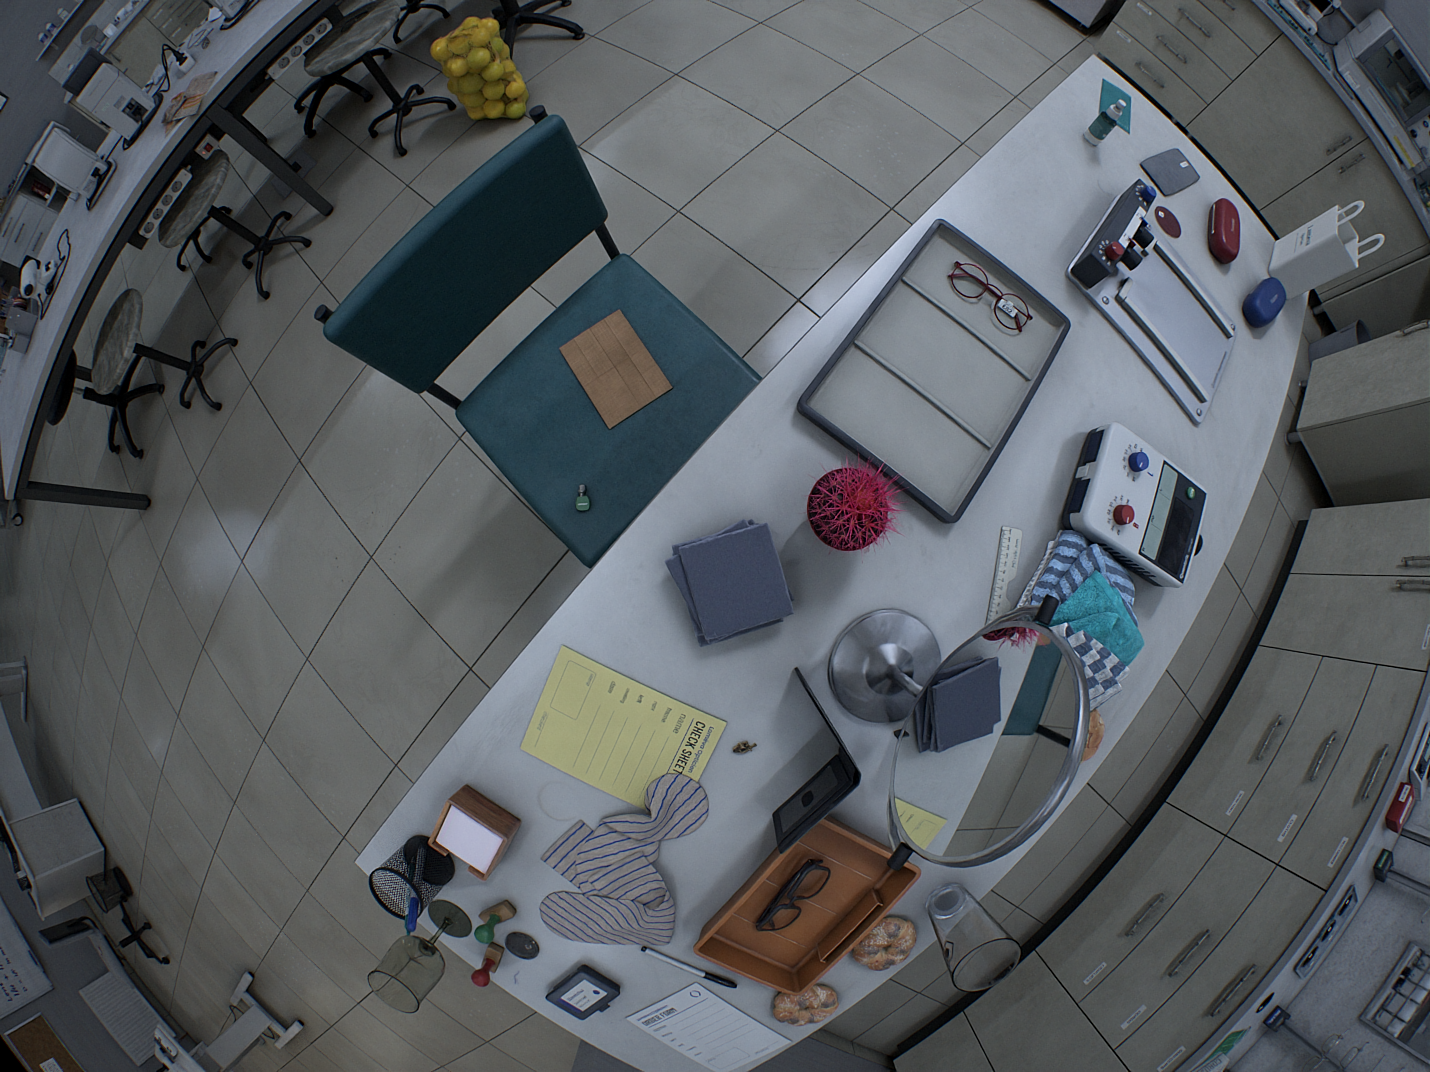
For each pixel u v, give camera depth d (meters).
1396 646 0.644
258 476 1.343
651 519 0.588
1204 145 1.321
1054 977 1.006
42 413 0.658
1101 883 1.164
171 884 1.221
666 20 1.446
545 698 0.573
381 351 0.612
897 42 1.444
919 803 0.342
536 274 0.736
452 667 1.313
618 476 0.850
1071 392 0.598
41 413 0.654
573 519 0.845
